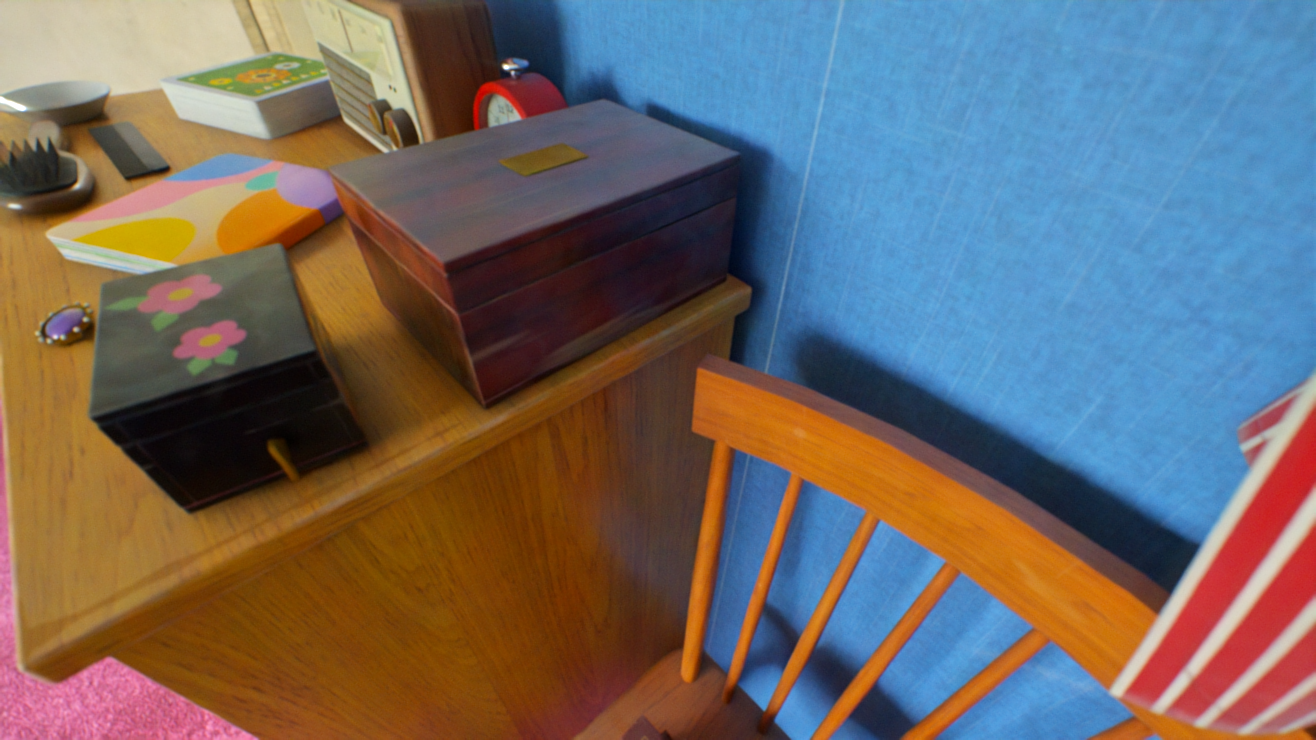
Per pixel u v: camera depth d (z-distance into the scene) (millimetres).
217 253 416
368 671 395
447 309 289
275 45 1614
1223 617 166
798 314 442
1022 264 300
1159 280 259
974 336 340
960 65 280
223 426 251
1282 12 198
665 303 400
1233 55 211
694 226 376
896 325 378
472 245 273
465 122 484
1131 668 193
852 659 620
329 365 278
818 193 377
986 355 339
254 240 432
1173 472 291
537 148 365
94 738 947
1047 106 261
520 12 539
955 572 343
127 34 1387
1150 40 225
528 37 548
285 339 257
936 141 305
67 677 237
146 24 1400
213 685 308
